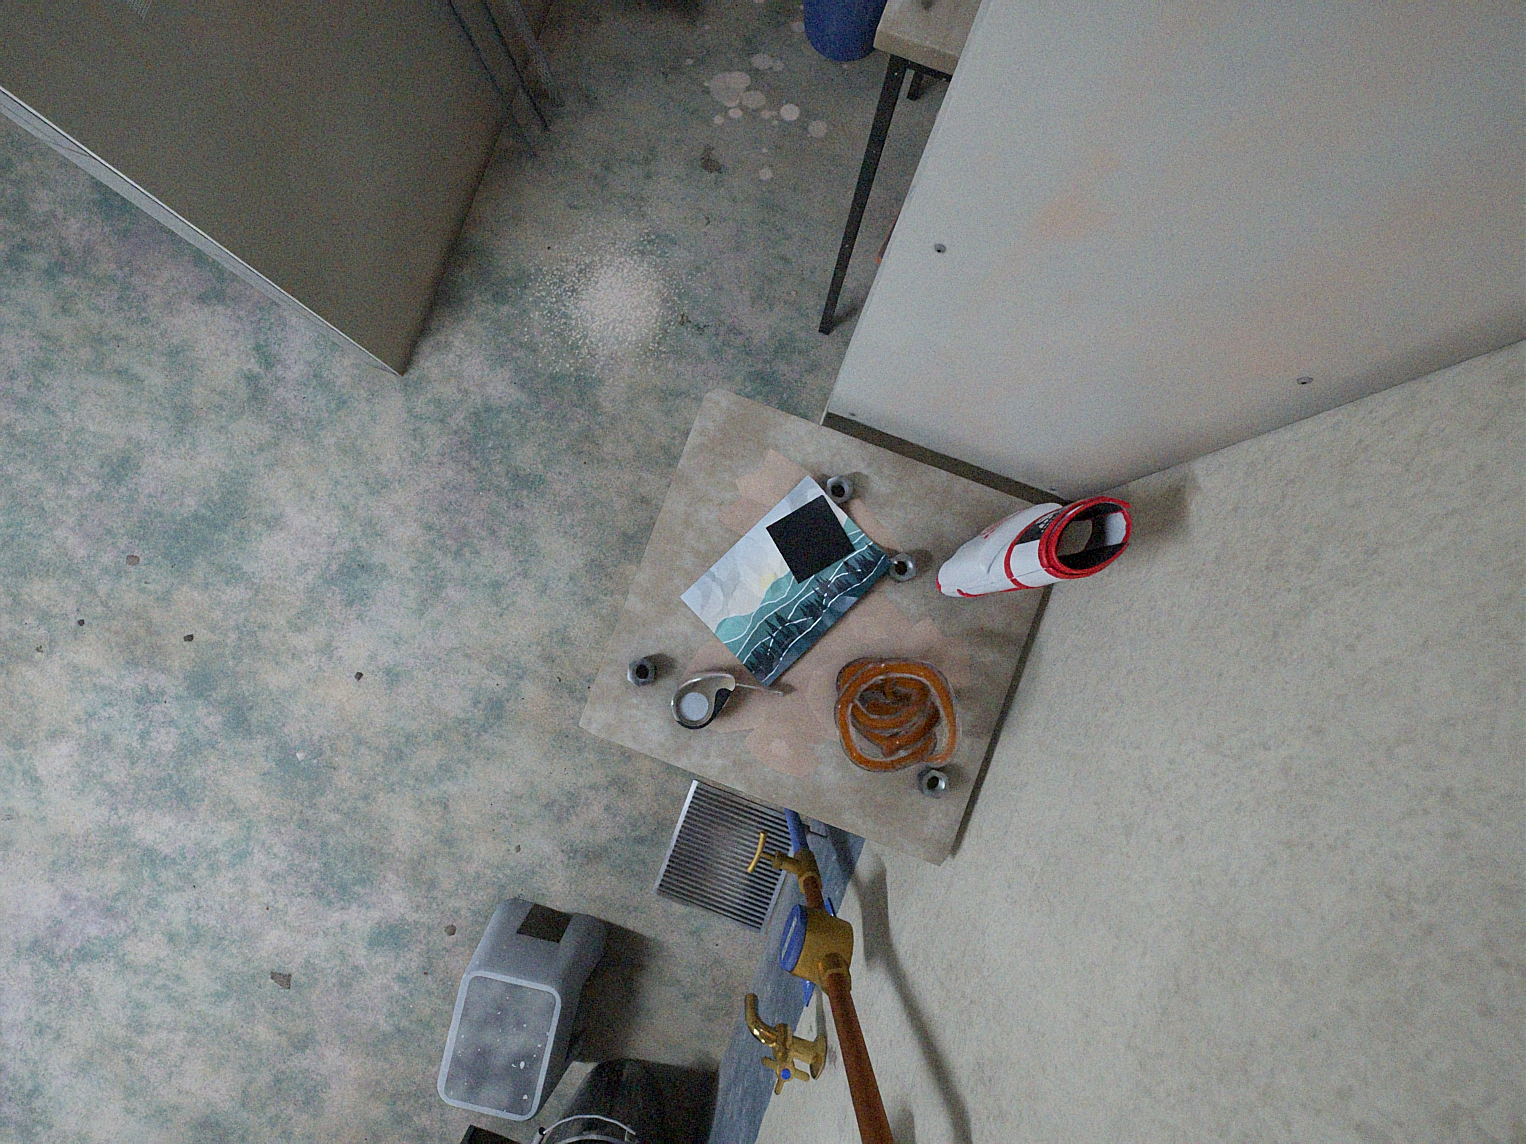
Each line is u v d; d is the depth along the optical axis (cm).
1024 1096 43.2
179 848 140.5
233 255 96.8
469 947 139.3
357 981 139.1
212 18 82.4
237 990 139.2
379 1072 138.4
